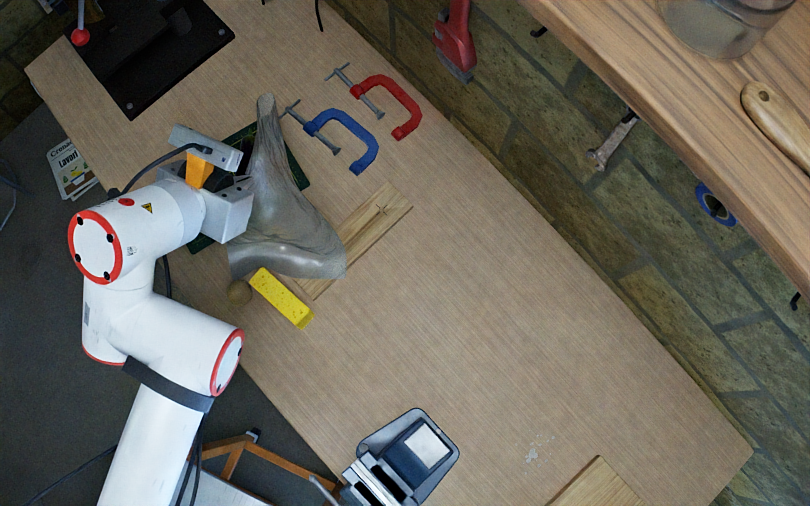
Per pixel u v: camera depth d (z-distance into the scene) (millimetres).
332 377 1178
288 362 1184
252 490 1951
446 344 1194
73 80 1319
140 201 648
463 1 842
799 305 729
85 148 1281
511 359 1188
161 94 1299
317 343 1192
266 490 1952
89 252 618
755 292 802
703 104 398
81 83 1317
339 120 1286
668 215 867
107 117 1297
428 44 1117
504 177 1271
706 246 836
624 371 1183
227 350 665
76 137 1287
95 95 1310
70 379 2022
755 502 1339
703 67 404
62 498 1925
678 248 905
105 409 2002
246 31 1344
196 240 1233
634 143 815
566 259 1233
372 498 1001
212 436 1990
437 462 1066
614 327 1203
